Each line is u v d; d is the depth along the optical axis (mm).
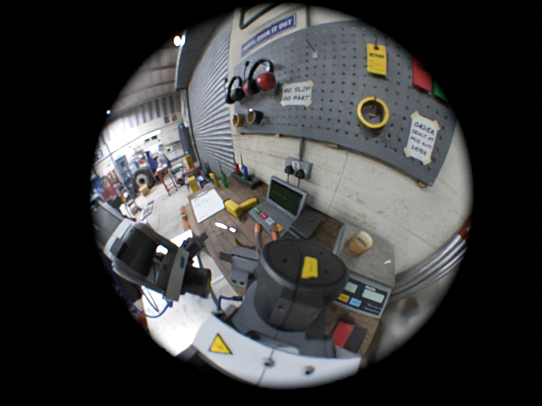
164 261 91
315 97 296
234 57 360
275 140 590
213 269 978
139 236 53
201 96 1136
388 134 226
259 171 845
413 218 246
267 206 592
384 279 200
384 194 328
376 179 332
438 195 133
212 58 512
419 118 99
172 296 54
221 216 555
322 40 115
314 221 449
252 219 554
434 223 158
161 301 128
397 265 346
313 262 56
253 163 849
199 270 129
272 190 575
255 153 771
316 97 293
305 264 52
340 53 129
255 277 128
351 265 272
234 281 130
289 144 543
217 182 792
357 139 288
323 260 60
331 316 197
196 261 329
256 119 473
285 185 509
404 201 266
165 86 1607
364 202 410
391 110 157
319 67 207
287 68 268
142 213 1335
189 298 197
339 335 128
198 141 2366
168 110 2849
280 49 218
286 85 324
